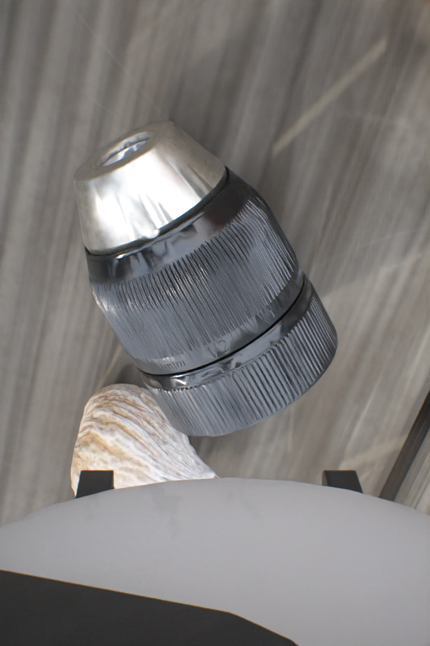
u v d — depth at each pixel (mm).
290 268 215
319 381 261
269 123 225
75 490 266
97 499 96
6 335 266
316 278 245
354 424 267
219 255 203
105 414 252
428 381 258
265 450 276
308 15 212
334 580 81
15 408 279
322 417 267
